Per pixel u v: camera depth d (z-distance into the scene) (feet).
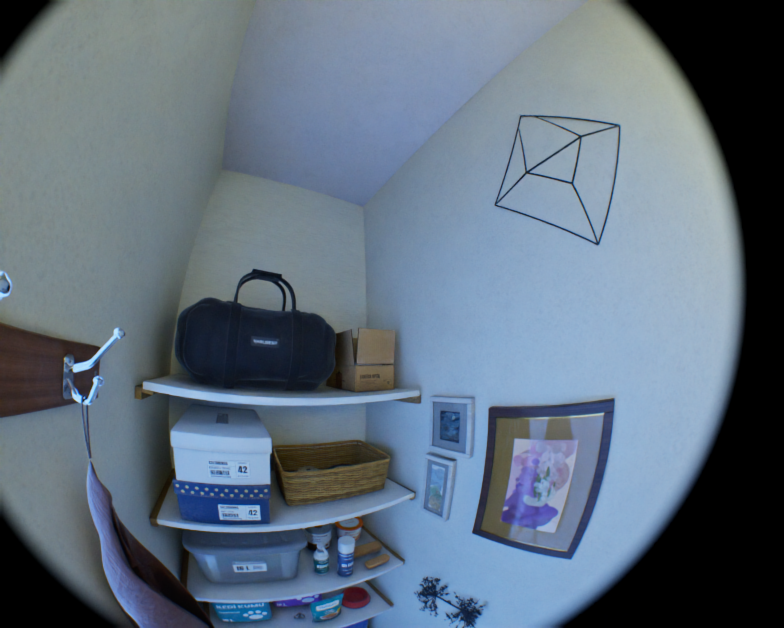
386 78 1.843
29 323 0.266
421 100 2.060
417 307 2.498
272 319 1.968
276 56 1.570
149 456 1.182
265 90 1.977
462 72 1.576
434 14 0.995
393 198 3.260
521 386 1.246
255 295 2.859
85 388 0.532
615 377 0.612
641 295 0.530
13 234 0.171
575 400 0.831
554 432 0.854
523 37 0.857
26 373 0.203
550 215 1.195
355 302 3.466
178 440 1.136
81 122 0.306
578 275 0.984
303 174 3.397
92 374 0.606
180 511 0.906
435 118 2.274
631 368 0.520
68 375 0.421
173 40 0.498
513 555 0.556
